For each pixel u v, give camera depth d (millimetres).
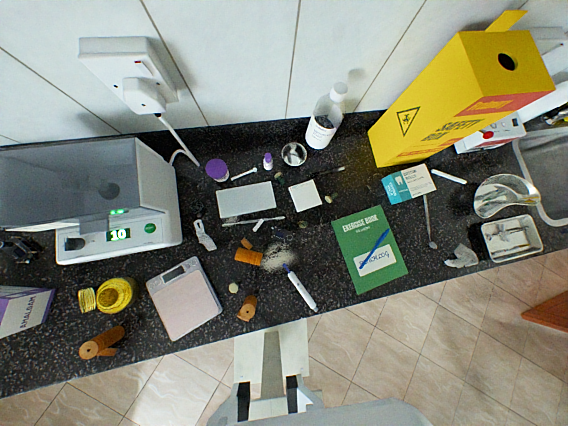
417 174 510
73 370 380
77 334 392
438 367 1325
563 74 516
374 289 486
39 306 375
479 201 570
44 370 375
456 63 303
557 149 781
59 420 1025
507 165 612
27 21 211
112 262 423
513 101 309
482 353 1383
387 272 492
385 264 495
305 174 519
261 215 483
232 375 1163
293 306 454
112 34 237
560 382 1418
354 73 373
